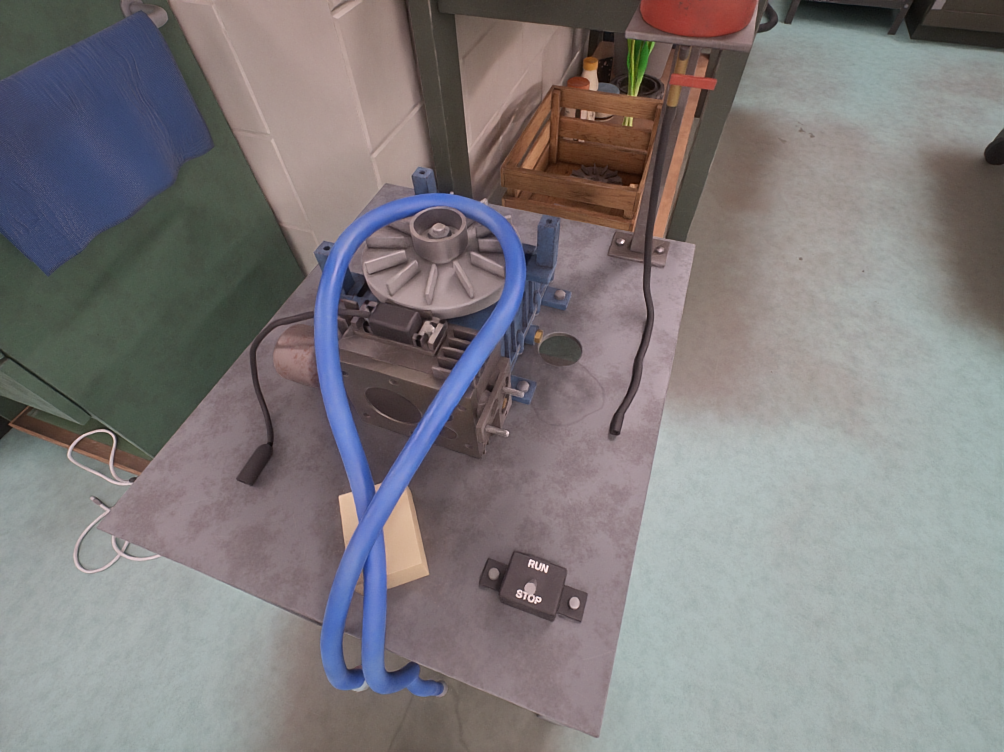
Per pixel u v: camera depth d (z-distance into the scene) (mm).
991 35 2365
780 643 925
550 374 565
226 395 556
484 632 411
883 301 1430
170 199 783
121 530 467
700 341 1355
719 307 1428
